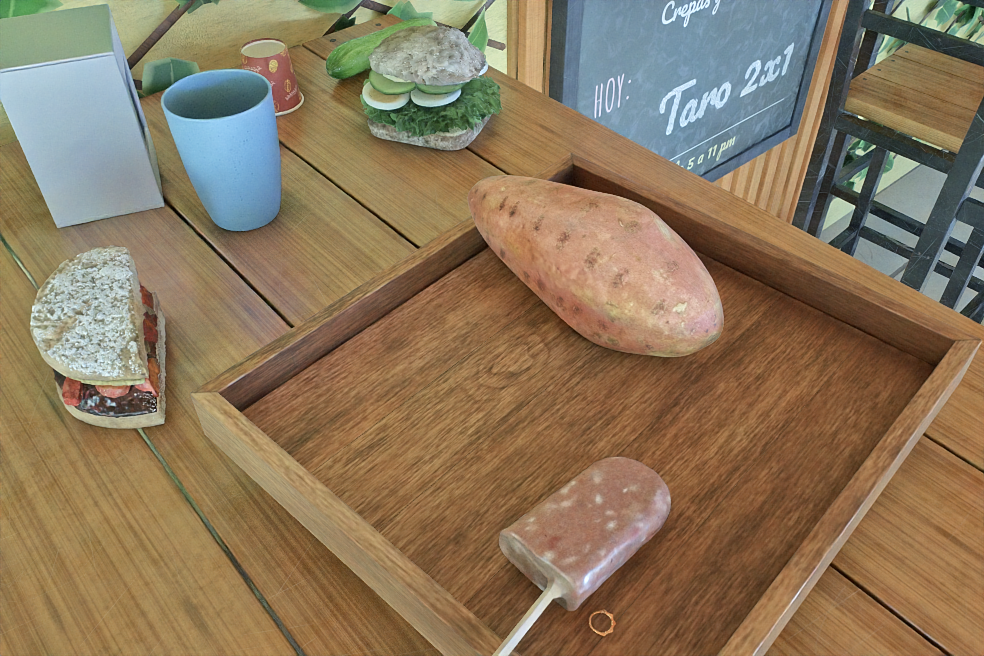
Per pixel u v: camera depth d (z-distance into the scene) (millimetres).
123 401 559
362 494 466
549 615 413
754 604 416
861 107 1615
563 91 1334
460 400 516
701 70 1567
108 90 675
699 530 447
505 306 578
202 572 490
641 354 524
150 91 935
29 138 677
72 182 713
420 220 738
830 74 1983
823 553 409
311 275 684
